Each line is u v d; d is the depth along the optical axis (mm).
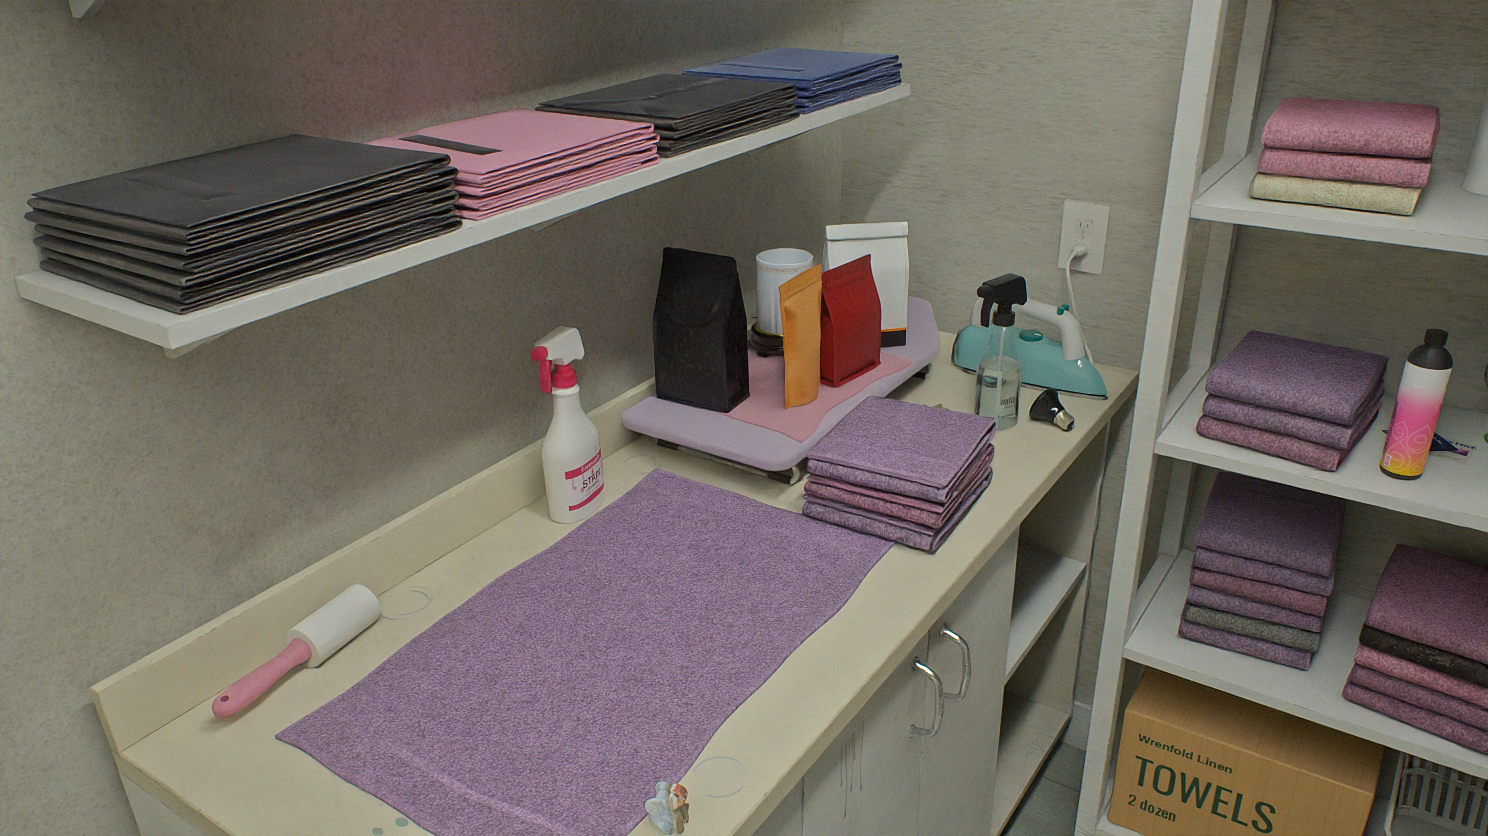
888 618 1335
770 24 1892
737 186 1920
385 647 1309
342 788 1104
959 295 2163
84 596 1124
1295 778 1757
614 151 1276
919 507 1438
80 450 1087
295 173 1026
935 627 1441
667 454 1736
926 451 1493
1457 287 1678
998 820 2075
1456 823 1947
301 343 1267
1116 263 1962
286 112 1187
